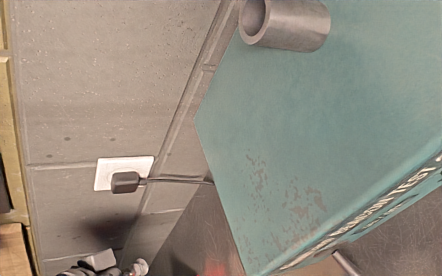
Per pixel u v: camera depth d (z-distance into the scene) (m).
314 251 0.281
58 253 0.719
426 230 0.258
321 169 0.228
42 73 0.331
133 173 0.508
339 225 0.225
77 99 0.377
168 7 0.319
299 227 0.249
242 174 0.319
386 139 0.182
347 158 0.208
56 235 0.642
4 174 0.437
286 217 0.262
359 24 0.195
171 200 0.675
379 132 0.186
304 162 0.243
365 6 0.191
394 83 0.177
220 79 0.353
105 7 0.297
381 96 0.184
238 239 0.329
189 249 0.707
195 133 0.510
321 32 0.215
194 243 0.682
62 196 0.533
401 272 0.278
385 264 0.292
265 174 0.286
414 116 0.167
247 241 0.314
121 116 0.426
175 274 0.793
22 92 0.343
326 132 0.223
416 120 0.166
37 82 0.338
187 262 0.720
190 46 0.369
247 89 0.308
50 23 0.290
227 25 0.361
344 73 0.208
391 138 0.180
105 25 0.312
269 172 0.281
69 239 0.677
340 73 0.211
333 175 0.218
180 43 0.361
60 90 0.357
